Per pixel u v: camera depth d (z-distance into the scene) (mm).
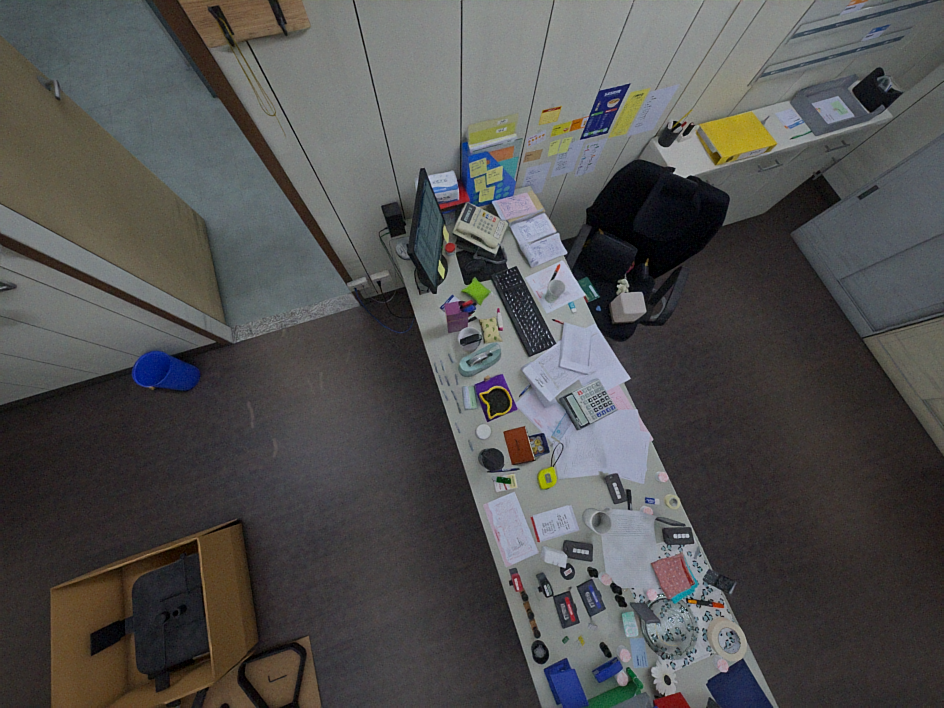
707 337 2326
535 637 1169
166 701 1475
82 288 1446
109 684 1682
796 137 1716
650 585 1257
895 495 2068
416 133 1277
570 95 1343
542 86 1268
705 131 1670
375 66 1028
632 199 1621
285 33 845
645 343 2308
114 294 1526
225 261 2431
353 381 2209
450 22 987
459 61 1092
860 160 2393
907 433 2169
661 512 1334
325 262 2440
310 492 2024
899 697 1798
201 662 1788
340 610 1865
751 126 1679
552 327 1538
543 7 1029
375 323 2320
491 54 1104
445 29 999
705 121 1749
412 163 1396
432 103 1191
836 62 1655
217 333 2129
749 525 2010
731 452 2122
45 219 1313
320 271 2420
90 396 2160
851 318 2358
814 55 1555
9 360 1719
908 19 1553
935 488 2082
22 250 1201
